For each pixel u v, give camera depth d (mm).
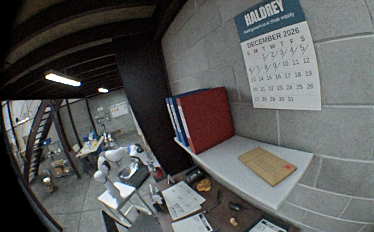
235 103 709
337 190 297
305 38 340
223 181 1115
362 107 235
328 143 345
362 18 168
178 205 912
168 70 1477
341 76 280
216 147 661
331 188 323
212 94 676
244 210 777
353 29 206
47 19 277
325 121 350
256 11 445
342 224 218
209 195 1024
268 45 457
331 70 303
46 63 803
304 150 433
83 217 748
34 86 810
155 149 1512
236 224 645
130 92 1367
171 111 770
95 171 2395
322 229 311
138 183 2046
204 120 648
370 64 191
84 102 4651
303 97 400
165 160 1576
